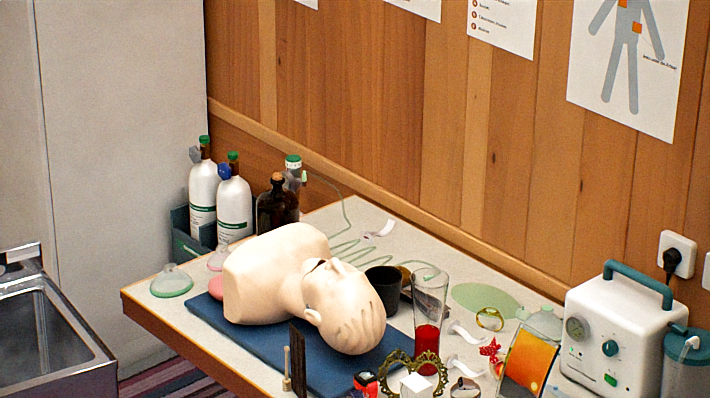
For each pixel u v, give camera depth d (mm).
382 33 3794
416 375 3058
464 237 3781
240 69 4320
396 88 3818
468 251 3799
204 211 4400
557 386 3231
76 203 4266
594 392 3250
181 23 4289
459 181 3743
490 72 3544
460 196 3759
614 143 3310
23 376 3724
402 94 3807
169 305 3538
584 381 3244
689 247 3209
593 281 3240
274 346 3352
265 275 3362
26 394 3251
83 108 4164
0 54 4132
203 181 4360
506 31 3455
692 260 3226
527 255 3636
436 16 3619
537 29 3382
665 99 3159
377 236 3841
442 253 3769
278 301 3386
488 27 3495
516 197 3603
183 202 4539
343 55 3941
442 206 3822
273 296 3375
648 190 3276
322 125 4104
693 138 3137
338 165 4103
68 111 4133
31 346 3700
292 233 3446
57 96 4091
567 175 3450
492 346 3243
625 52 3203
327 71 4014
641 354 3096
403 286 3607
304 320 3447
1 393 3253
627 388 3148
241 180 4291
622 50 3208
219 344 3396
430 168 3813
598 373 3203
